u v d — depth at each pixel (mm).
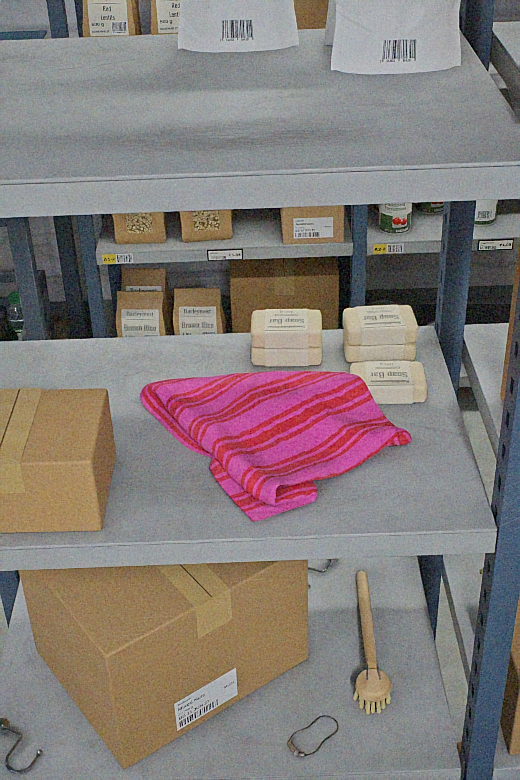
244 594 1227
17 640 1414
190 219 2381
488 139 843
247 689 1318
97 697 1217
